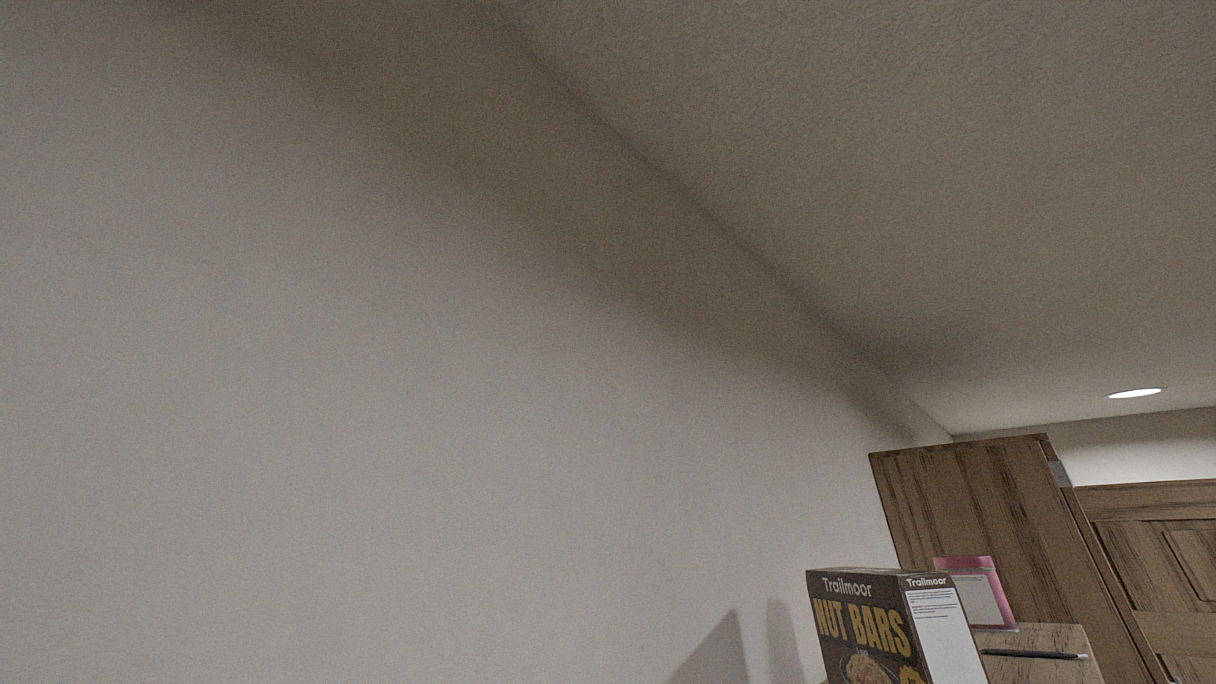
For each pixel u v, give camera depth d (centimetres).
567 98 62.1
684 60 60.4
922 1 55.6
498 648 31.9
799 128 71.8
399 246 35.6
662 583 46.9
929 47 61.0
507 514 35.7
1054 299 134.1
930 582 44.0
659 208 73.5
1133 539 173.4
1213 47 64.4
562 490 40.6
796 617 66.7
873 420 147.6
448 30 47.7
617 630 40.5
